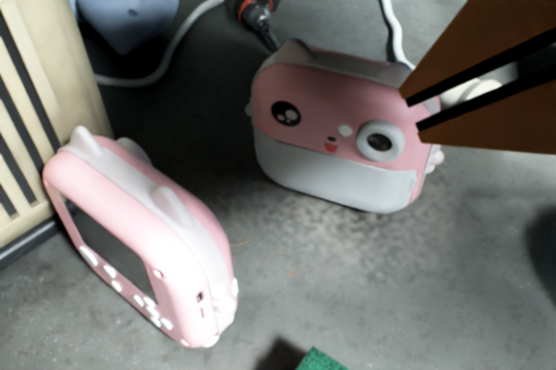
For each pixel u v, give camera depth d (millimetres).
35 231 316
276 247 321
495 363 277
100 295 303
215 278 230
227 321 264
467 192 344
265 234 327
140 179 228
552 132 87
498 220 331
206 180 353
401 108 263
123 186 225
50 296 303
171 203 213
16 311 298
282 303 299
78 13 430
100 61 429
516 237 323
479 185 348
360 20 458
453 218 332
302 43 270
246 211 337
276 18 462
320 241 323
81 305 300
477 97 99
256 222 332
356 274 309
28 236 314
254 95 293
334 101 271
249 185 350
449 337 285
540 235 324
